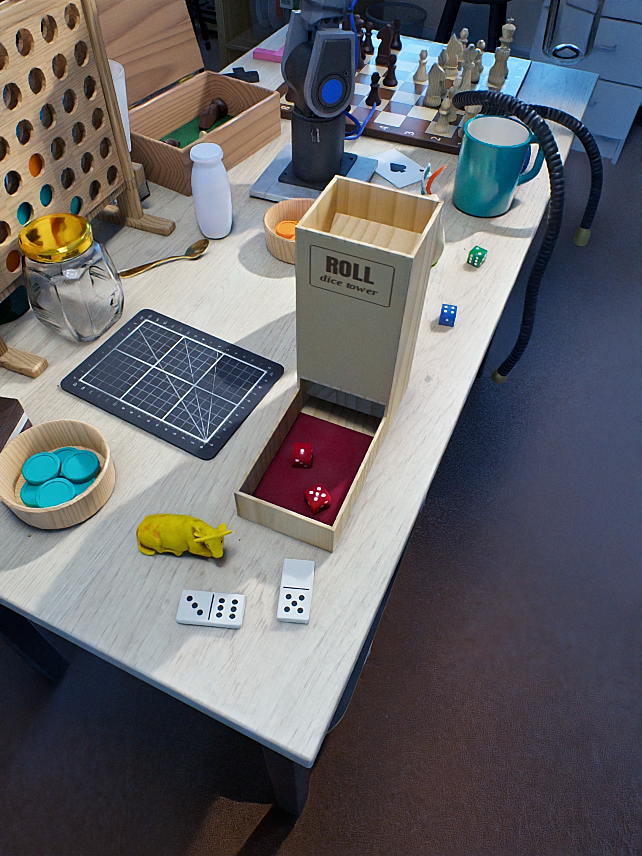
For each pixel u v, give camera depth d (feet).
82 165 2.135
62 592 1.502
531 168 2.824
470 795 3.367
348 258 1.364
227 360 1.995
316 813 3.301
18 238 1.818
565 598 4.098
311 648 1.428
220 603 1.467
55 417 1.846
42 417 1.846
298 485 1.696
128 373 1.951
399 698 3.681
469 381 1.972
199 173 2.209
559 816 3.310
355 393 1.696
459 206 2.571
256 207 2.576
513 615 4.019
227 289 2.236
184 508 1.657
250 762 3.450
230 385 1.926
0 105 1.686
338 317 1.509
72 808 3.290
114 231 2.450
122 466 1.739
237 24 8.904
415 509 1.670
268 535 1.611
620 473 4.744
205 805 3.314
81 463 1.675
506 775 3.432
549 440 4.933
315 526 1.512
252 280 2.271
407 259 1.304
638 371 5.447
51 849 3.172
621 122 7.323
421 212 1.474
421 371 1.995
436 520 4.457
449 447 4.876
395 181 2.712
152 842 3.203
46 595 1.496
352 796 3.355
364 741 3.529
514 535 4.392
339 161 2.604
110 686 3.692
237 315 2.149
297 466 1.728
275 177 2.653
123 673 3.741
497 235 2.483
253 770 3.425
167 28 2.735
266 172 2.678
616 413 5.128
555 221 2.485
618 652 3.876
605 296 6.091
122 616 1.467
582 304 6.008
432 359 2.031
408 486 1.716
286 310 2.170
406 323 1.500
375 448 1.704
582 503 4.567
